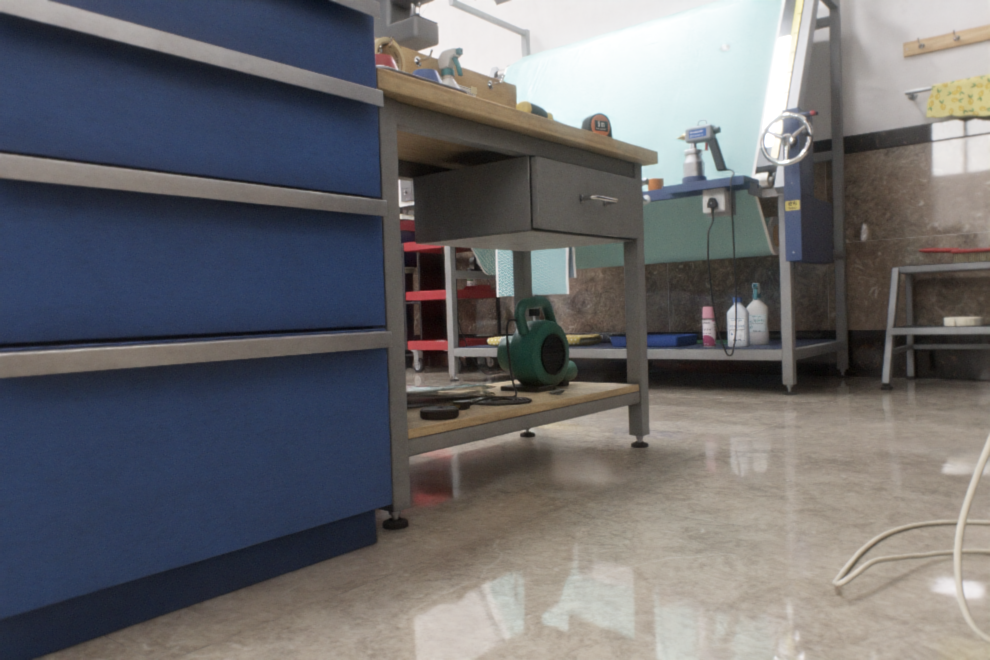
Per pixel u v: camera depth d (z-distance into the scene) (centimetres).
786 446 189.4
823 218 301.5
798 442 194.2
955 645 78.5
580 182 170.3
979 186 319.6
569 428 229.5
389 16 198.1
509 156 179.0
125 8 87.9
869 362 348.1
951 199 326.1
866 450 181.0
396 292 128.0
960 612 86.7
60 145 82.4
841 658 76.5
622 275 425.3
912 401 263.2
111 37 83.9
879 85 343.3
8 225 78.4
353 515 113.3
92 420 84.6
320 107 109.3
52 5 79.3
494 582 101.3
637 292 192.5
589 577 102.0
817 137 360.5
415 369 468.5
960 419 221.6
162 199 91.1
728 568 103.6
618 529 123.5
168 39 88.9
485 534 123.3
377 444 117.0
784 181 283.6
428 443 134.2
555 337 187.6
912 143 333.5
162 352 88.0
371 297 116.4
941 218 328.6
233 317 98.2
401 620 89.8
